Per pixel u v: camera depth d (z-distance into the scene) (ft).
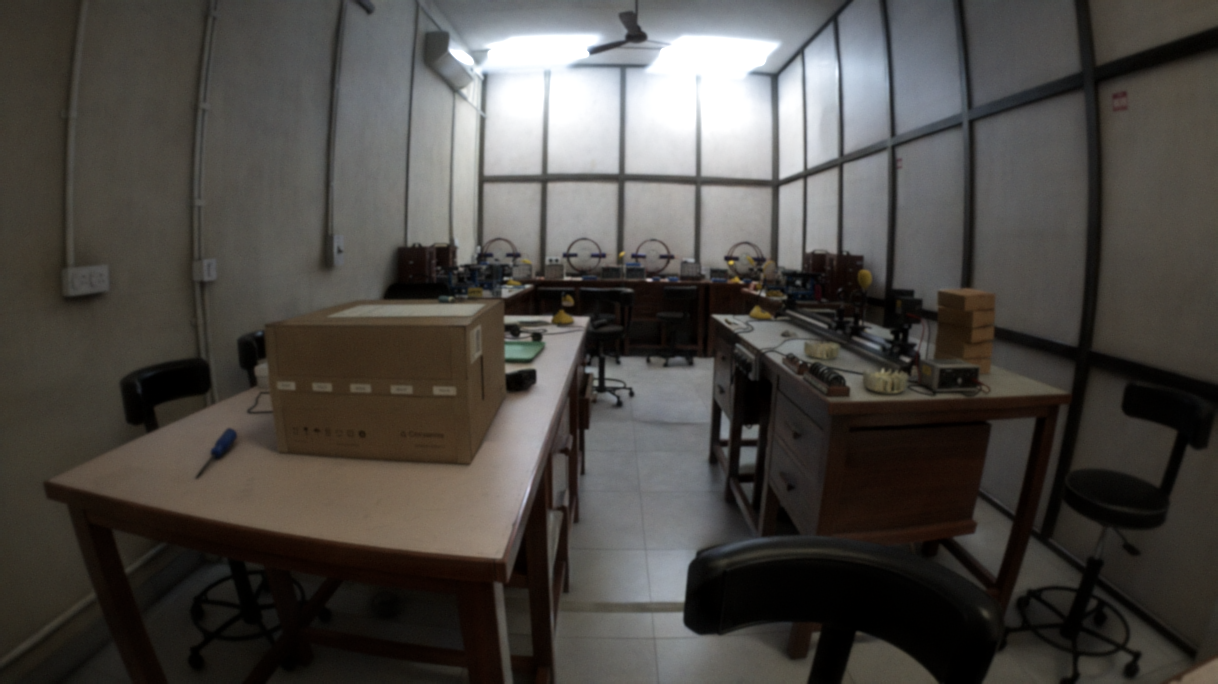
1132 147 4.963
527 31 17.394
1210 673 0.972
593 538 7.741
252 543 2.092
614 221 22.319
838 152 15.340
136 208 4.842
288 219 8.415
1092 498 3.908
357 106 10.612
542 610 4.300
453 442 3.048
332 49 9.124
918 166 10.899
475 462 3.116
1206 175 3.890
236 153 6.722
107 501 2.078
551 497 4.326
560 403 4.434
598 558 7.190
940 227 10.172
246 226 7.196
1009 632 4.539
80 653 3.531
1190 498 4.078
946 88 9.377
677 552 7.358
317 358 2.926
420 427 3.024
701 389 16.433
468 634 2.242
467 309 3.654
